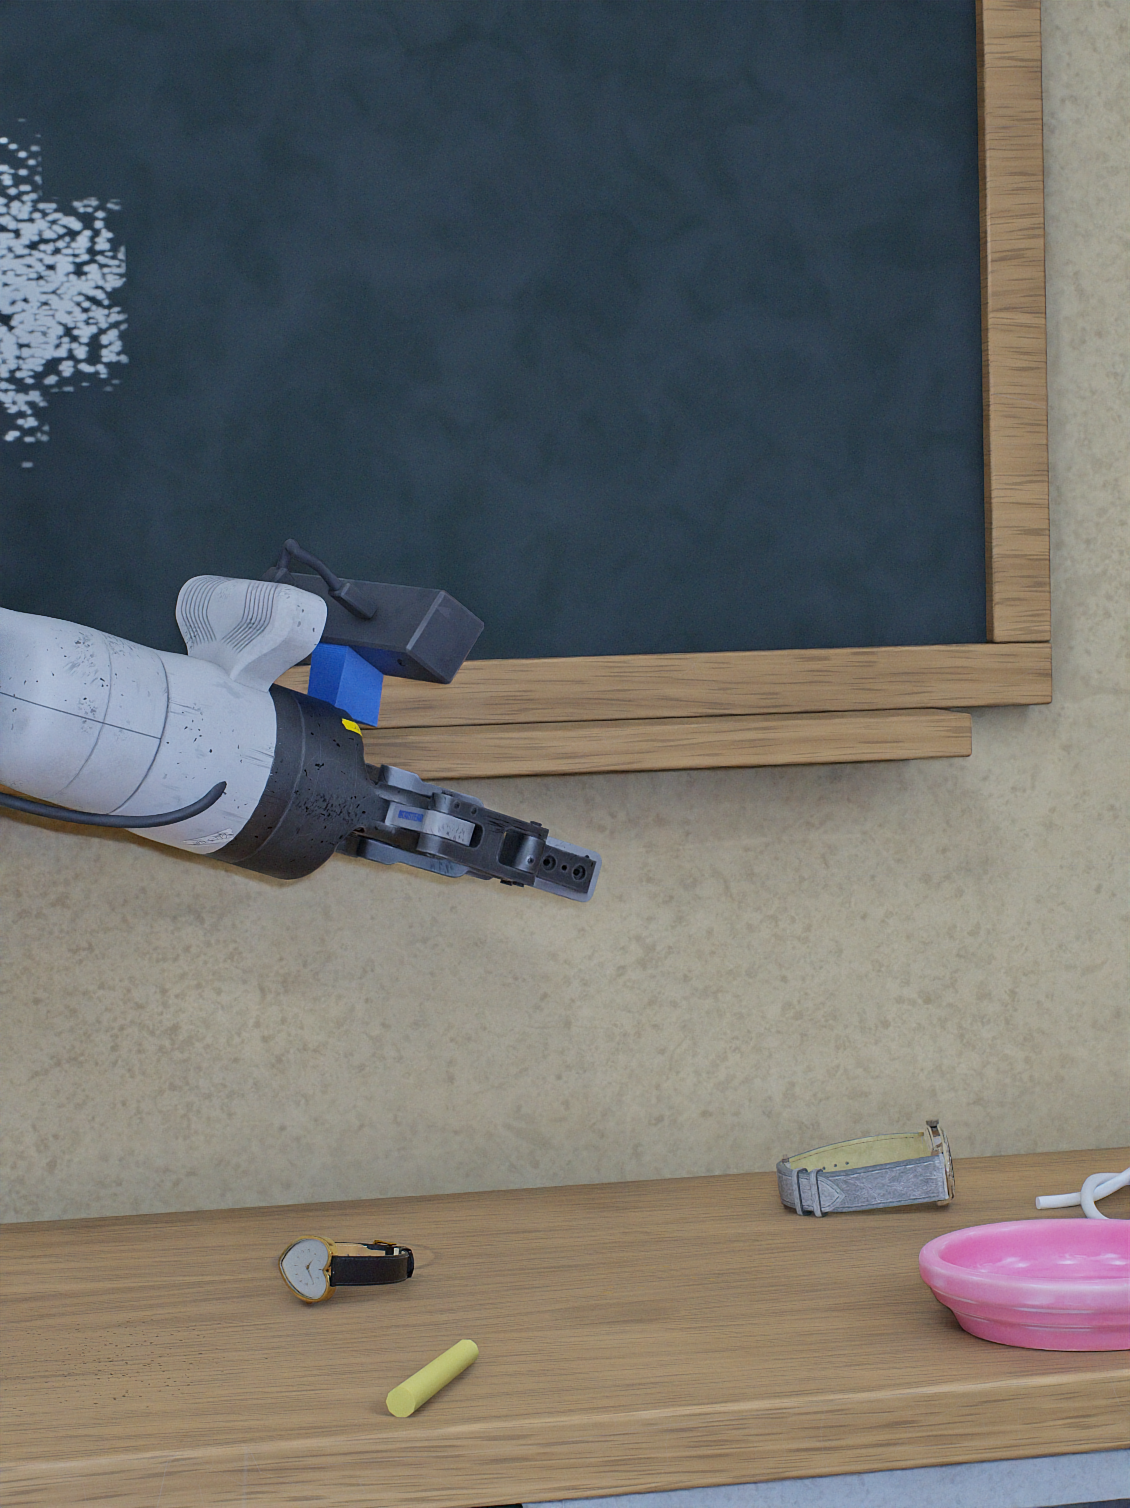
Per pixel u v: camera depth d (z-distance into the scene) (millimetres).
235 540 1687
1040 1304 1371
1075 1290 1366
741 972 1771
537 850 1508
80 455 1668
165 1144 1709
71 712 1416
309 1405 1330
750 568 1747
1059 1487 1394
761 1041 1776
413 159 1697
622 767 1674
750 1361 1383
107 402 1670
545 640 1725
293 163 1684
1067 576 1800
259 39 1677
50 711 1413
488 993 1742
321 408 1693
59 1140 1697
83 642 1431
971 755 1793
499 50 1704
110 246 1666
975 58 1759
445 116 1699
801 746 1694
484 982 1741
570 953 1751
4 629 1437
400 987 1732
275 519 1691
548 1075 1751
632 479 1730
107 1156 1703
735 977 1771
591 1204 1702
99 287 1666
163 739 1440
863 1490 1375
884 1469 1335
